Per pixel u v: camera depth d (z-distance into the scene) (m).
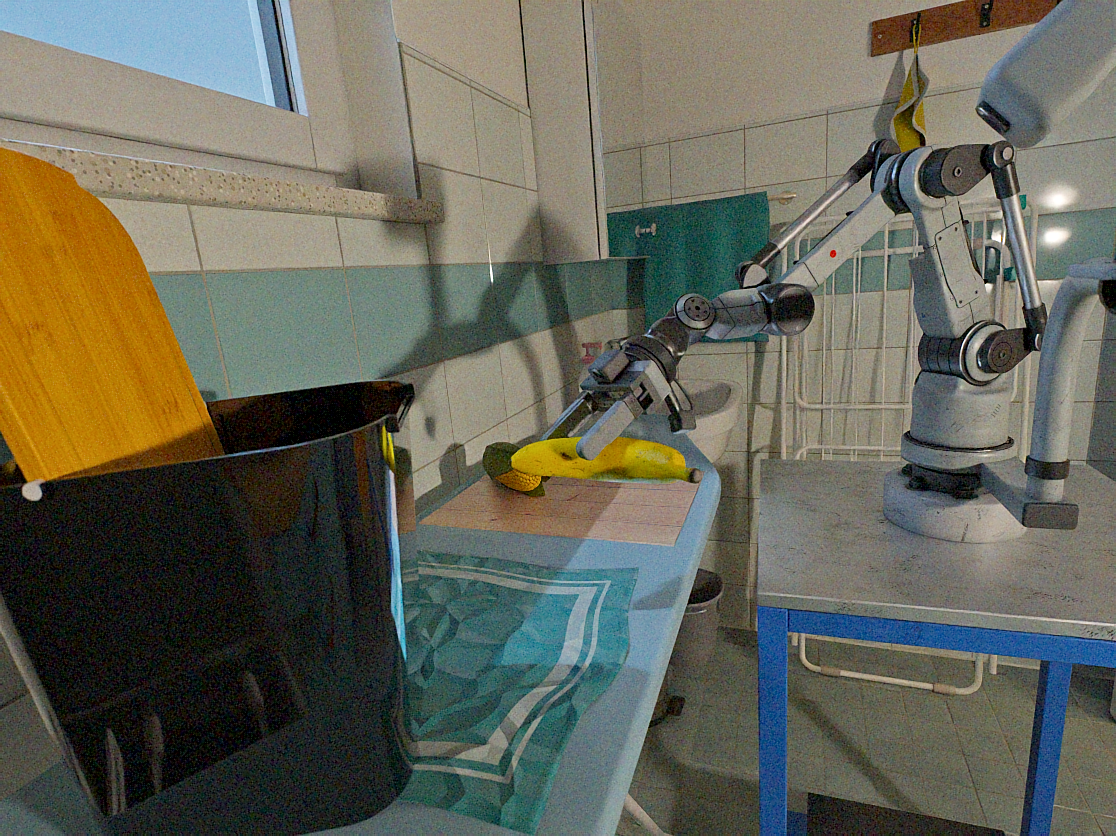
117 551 0.272
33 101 0.517
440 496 0.958
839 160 1.522
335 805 0.327
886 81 1.449
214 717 0.302
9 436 0.257
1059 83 0.312
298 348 0.683
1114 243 1.361
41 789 0.386
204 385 0.574
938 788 1.311
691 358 1.791
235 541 0.277
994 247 1.446
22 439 0.258
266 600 0.288
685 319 0.560
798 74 1.514
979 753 1.390
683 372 1.810
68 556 0.270
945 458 0.661
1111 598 0.535
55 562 0.270
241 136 0.710
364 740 0.322
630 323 1.835
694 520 0.698
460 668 0.468
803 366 1.594
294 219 0.676
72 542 0.268
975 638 0.541
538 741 0.386
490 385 1.113
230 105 0.696
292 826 0.327
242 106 0.711
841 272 1.583
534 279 1.297
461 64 1.020
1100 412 1.447
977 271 0.638
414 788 0.357
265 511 0.275
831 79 1.490
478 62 1.074
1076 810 1.234
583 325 1.597
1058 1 1.286
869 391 1.629
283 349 0.663
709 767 1.422
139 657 0.288
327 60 0.839
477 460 1.069
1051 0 1.292
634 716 0.402
